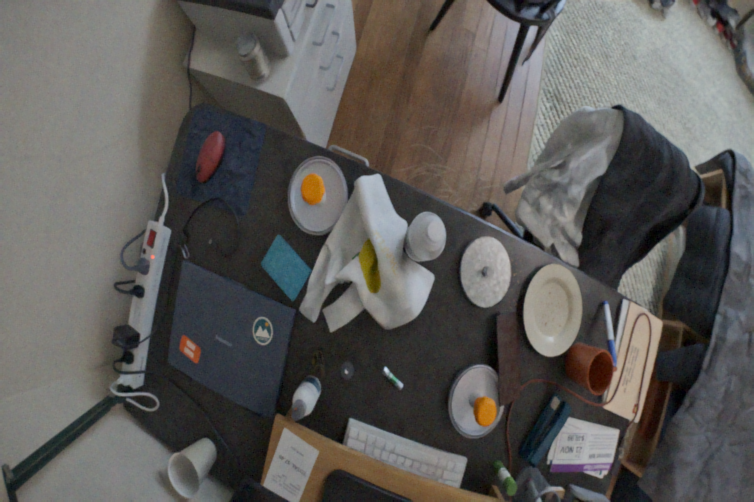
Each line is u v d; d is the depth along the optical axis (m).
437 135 1.418
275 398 0.619
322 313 0.648
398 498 0.530
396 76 1.430
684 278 1.172
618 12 1.456
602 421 0.636
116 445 0.543
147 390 0.639
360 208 0.603
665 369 1.132
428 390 0.642
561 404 0.594
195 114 0.665
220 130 0.663
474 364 0.633
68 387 0.571
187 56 0.794
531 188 0.945
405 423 0.638
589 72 1.444
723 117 1.438
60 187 0.499
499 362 0.611
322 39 0.861
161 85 0.757
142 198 0.804
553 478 0.631
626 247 0.845
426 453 0.624
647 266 1.398
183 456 0.575
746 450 0.735
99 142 0.589
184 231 0.652
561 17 1.451
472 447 0.636
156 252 0.617
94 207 0.620
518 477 0.623
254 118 1.072
